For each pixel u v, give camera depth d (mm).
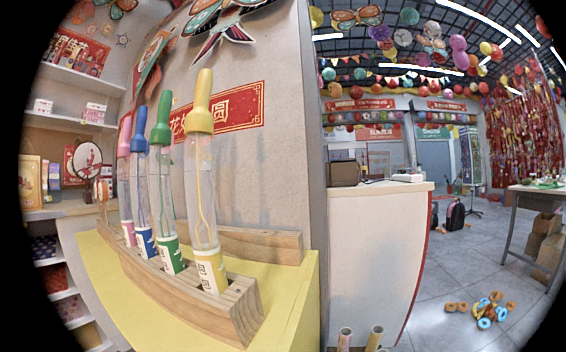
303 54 436
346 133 7883
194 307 122
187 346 91
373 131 7610
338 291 529
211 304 117
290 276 295
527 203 474
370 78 3868
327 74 2485
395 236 495
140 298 138
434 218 1907
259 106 458
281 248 343
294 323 167
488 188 2675
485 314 291
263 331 148
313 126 427
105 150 670
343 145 3492
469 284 651
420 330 492
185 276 156
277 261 345
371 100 3586
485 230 1306
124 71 706
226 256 373
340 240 535
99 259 169
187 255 347
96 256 171
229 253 372
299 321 174
